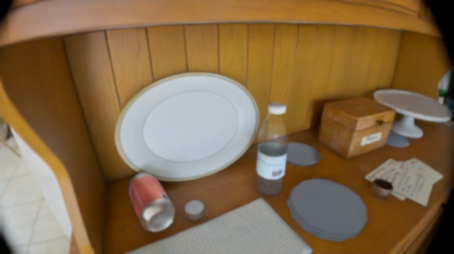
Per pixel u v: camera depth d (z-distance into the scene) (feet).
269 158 1.369
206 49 1.590
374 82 2.639
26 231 4.059
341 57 2.199
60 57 1.107
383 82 2.733
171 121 1.626
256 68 1.832
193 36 1.513
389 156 1.883
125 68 1.417
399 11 0.897
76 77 1.312
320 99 2.323
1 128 7.651
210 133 1.765
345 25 2.045
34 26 0.444
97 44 1.287
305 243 1.147
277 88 2.015
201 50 1.578
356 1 0.755
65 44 1.210
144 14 0.539
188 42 1.516
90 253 0.978
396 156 1.876
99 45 1.294
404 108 2.072
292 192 1.526
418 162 1.757
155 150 1.613
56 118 0.912
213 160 1.785
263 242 1.172
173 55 1.512
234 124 1.838
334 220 1.264
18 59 0.620
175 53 1.511
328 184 1.563
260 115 2.066
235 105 1.803
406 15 0.980
